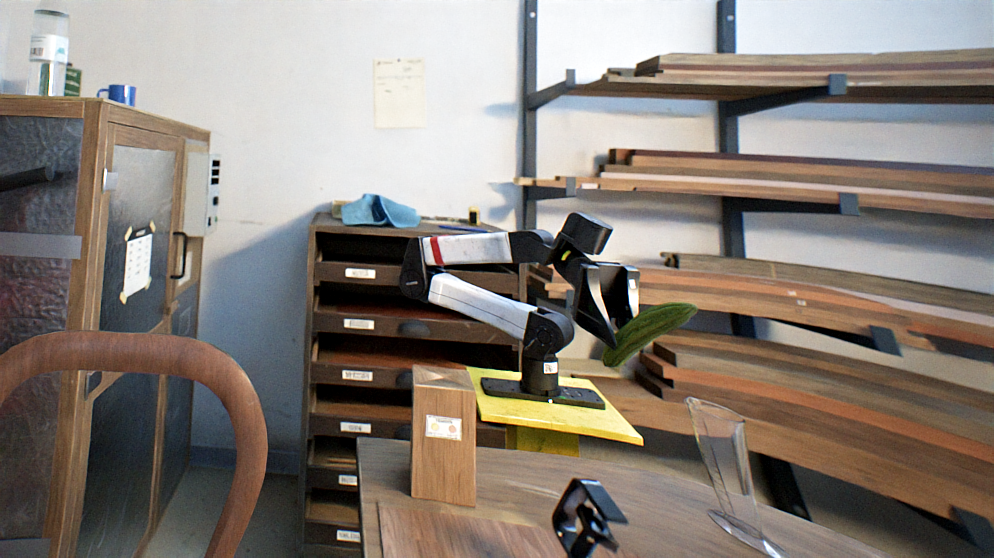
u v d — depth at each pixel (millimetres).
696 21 2267
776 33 2242
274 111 2355
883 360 2125
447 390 748
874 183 1982
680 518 779
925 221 2157
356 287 2232
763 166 2001
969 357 2121
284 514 1950
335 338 2107
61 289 1251
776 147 2201
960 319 1953
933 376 2118
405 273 1189
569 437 984
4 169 1288
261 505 1995
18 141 1292
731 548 755
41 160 1283
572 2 2309
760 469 2111
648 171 2028
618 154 2105
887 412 1748
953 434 1740
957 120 2184
